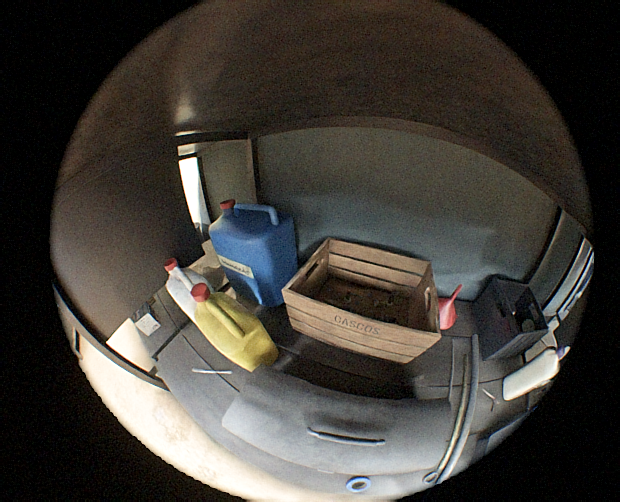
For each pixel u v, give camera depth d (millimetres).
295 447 92
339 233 674
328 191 598
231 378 293
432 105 177
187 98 115
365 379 323
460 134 262
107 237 137
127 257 211
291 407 172
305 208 679
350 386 307
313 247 772
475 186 346
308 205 665
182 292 314
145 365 248
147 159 214
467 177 349
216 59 59
